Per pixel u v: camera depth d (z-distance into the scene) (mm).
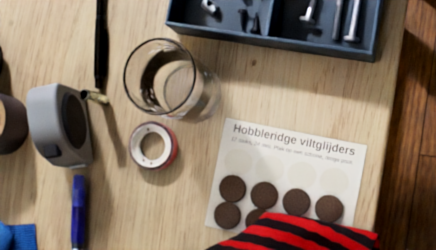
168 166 663
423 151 1393
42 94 610
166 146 658
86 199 658
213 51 684
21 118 657
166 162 652
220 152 664
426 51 1431
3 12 697
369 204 653
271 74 678
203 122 671
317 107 671
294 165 660
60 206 657
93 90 679
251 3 688
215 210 650
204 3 679
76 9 695
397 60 679
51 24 693
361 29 680
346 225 648
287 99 673
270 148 663
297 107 672
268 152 663
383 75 676
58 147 609
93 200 658
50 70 684
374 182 657
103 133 670
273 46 672
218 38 676
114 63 683
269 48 683
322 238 629
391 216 1370
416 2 1450
